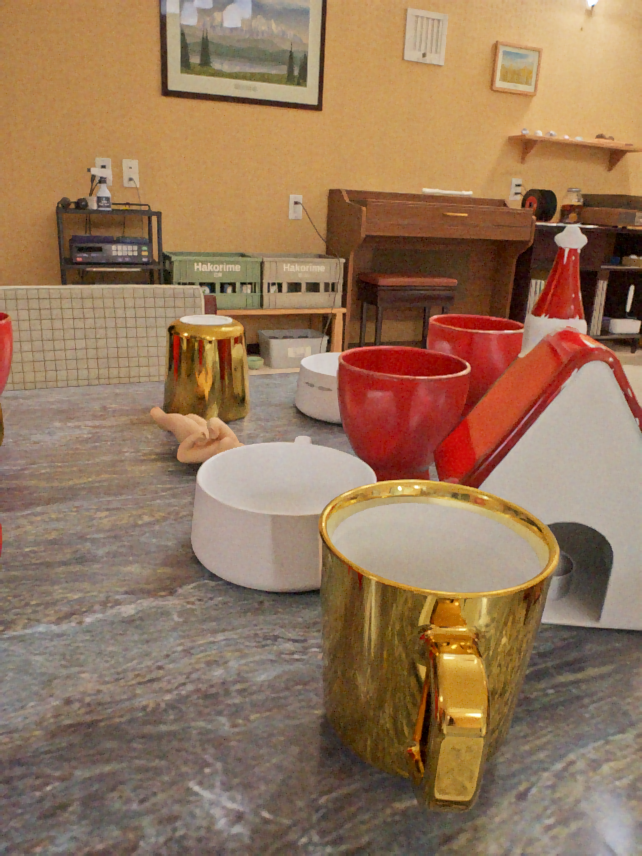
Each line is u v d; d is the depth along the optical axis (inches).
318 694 11.07
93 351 36.62
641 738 10.40
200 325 23.57
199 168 119.70
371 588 8.12
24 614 12.75
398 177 134.60
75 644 11.98
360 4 120.55
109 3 105.90
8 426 22.83
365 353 20.48
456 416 18.33
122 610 13.05
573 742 10.27
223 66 114.95
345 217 122.77
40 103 107.01
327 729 10.33
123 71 109.96
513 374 13.79
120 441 21.97
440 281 126.59
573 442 11.97
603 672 11.91
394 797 9.17
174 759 9.62
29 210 111.63
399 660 8.29
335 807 8.97
